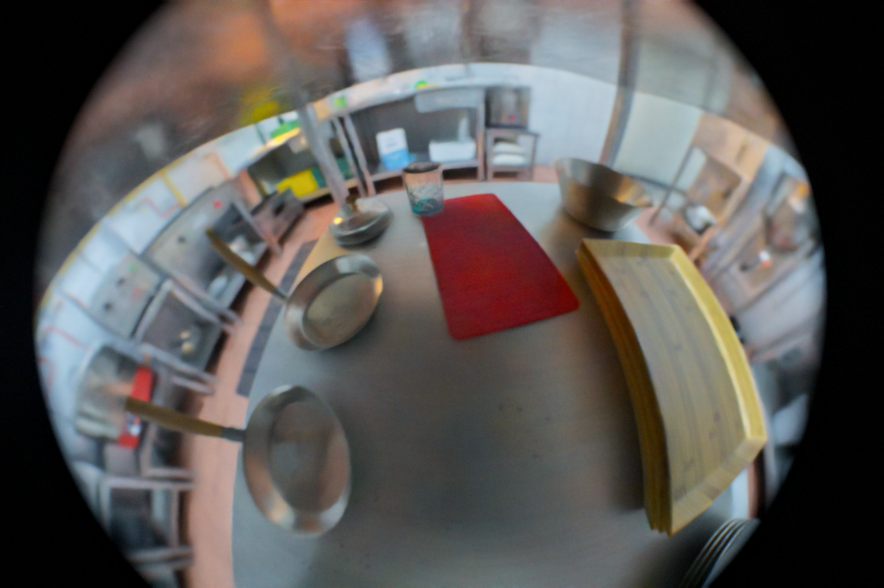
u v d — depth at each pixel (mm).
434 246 318
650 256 205
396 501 129
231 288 890
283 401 190
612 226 260
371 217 354
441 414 177
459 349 215
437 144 1493
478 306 238
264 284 226
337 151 1623
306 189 1534
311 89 182
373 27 68
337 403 195
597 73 145
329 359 230
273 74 81
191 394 670
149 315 356
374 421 180
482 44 127
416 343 227
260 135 930
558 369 179
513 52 147
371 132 1451
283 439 168
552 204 363
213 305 730
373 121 1396
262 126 1201
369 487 138
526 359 194
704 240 446
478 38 109
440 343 222
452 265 286
